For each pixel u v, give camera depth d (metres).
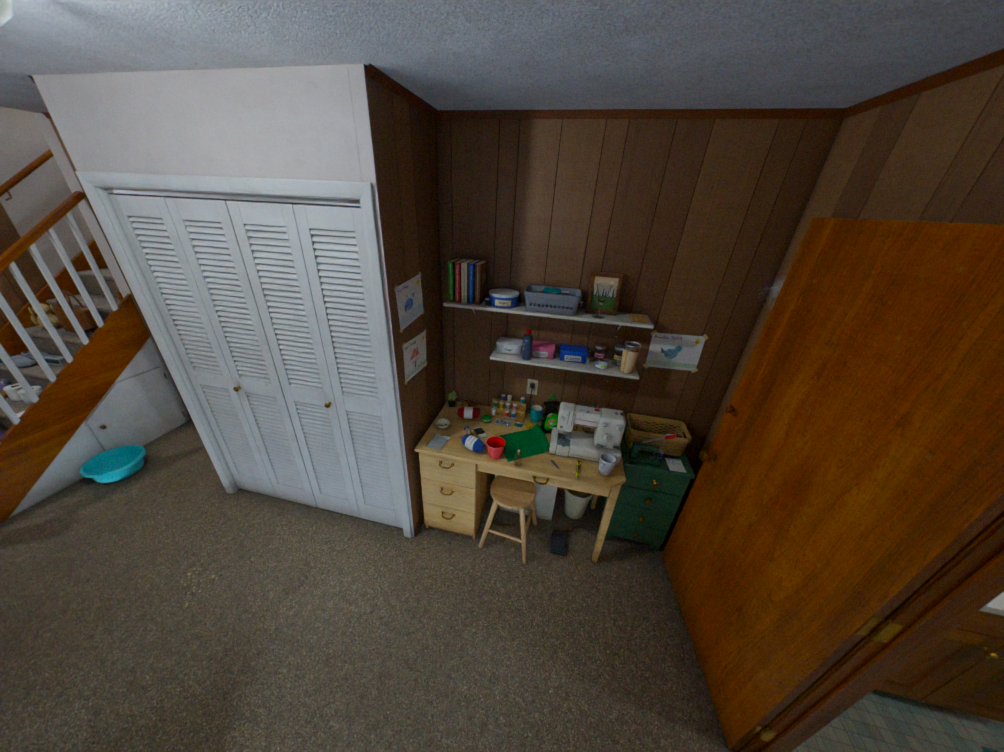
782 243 1.584
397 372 1.664
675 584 1.987
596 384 2.131
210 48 1.051
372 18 0.830
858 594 0.959
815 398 1.160
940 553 0.789
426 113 1.575
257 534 2.225
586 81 1.176
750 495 1.432
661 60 0.985
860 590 0.954
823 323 1.157
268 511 2.389
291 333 1.748
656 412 2.124
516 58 1.018
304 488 2.354
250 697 1.505
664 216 1.642
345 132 1.220
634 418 2.155
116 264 2.604
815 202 1.447
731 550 1.520
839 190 1.322
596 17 0.779
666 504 2.020
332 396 1.878
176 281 1.770
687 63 0.996
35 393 2.285
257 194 1.406
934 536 0.800
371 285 1.466
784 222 1.546
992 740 1.484
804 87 1.136
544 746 1.408
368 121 1.187
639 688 1.593
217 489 2.545
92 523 2.245
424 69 1.138
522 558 2.121
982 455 0.731
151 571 1.981
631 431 1.999
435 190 1.792
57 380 2.375
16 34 1.017
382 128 1.261
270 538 2.203
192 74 1.250
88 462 2.552
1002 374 0.712
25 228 2.724
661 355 1.952
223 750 1.359
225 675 1.570
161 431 3.054
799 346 1.250
